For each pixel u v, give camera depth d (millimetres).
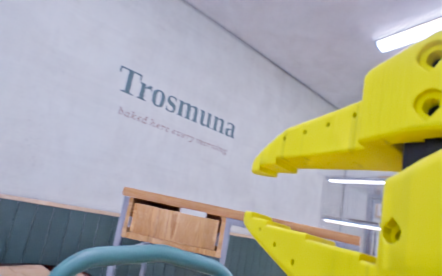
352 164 93
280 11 2665
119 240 1175
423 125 55
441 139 60
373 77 70
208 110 2931
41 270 1697
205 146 2896
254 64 3349
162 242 1170
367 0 2338
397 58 65
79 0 2219
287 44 3125
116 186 2351
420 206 52
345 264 73
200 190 2845
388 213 57
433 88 56
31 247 1979
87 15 2251
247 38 3170
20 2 1989
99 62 2296
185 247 1166
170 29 2692
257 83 3370
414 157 62
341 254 75
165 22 2663
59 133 2112
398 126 60
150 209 1192
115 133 2357
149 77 2551
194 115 2824
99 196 2269
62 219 2097
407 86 60
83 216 2183
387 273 55
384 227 58
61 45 2135
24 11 2002
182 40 2768
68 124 2149
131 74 2450
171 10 2704
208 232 1174
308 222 3884
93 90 2263
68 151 2144
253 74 3334
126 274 2368
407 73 61
